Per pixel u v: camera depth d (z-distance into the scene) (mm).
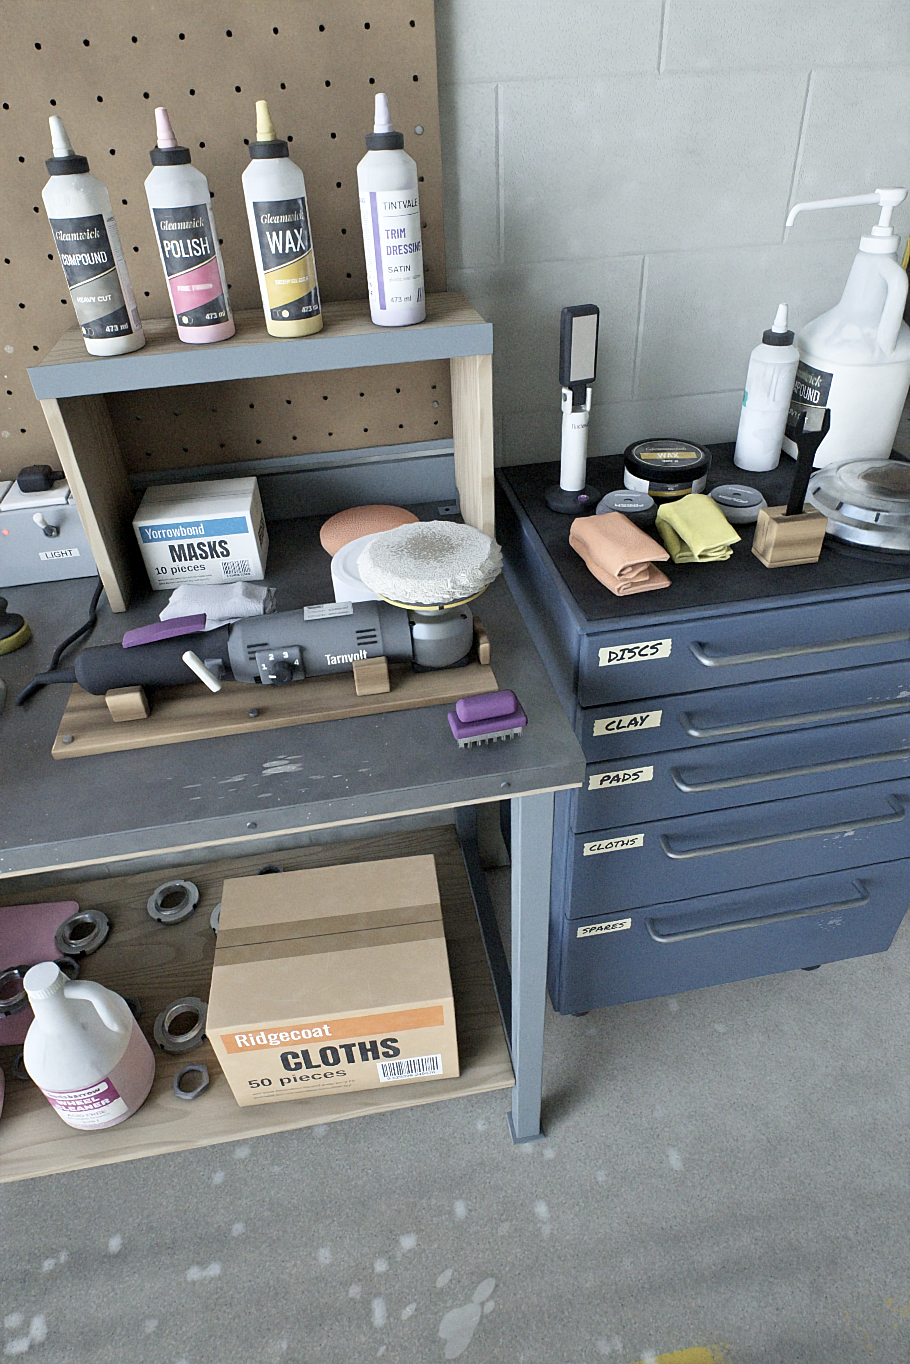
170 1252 1240
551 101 980
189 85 889
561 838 1127
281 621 834
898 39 1001
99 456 1000
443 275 1052
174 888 1541
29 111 876
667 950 1278
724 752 1028
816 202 997
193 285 866
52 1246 1251
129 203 944
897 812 1116
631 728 974
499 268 1084
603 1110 1386
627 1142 1343
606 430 1248
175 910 1495
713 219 1093
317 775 777
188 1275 1215
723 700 974
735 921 1205
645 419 1249
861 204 1008
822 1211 1246
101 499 983
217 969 1161
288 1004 1112
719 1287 1174
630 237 1089
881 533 954
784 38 981
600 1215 1258
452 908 1494
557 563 980
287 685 872
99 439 1010
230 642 826
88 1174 1335
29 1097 1242
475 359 930
